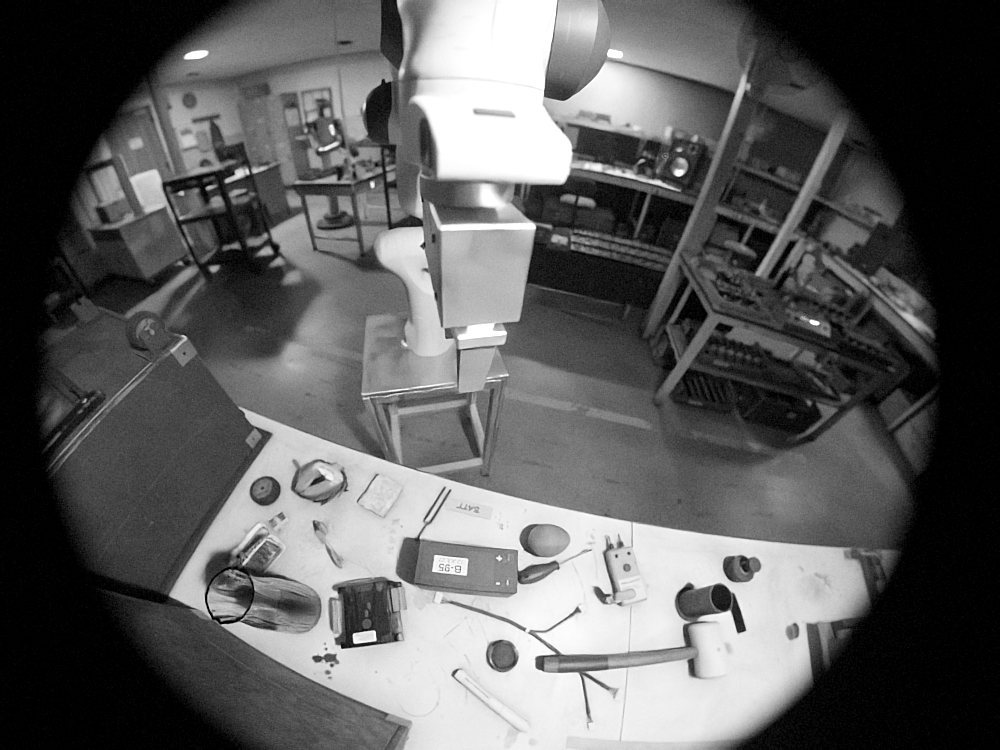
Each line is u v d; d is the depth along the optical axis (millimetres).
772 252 2681
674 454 1578
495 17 101
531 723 316
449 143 107
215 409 471
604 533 535
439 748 285
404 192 620
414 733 297
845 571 438
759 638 377
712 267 1684
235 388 1662
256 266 2630
